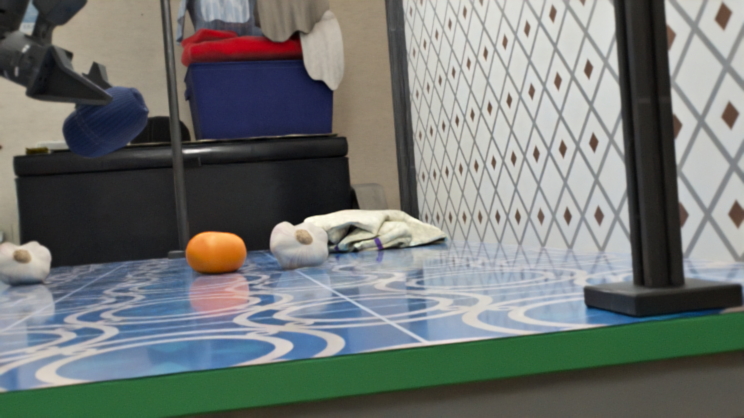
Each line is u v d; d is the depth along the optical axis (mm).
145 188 2498
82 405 354
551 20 959
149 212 2500
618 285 455
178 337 470
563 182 961
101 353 432
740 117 639
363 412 387
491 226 1215
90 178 2464
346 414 385
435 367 383
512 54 1084
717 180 674
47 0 928
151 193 2502
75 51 2908
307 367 372
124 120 911
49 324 587
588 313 442
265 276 891
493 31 1145
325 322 486
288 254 950
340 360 375
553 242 1002
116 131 918
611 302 437
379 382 378
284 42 2641
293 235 953
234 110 2599
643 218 438
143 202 2497
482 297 550
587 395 407
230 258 979
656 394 414
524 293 554
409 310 512
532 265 770
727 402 421
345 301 589
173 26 2980
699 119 692
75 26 2909
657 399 414
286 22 2603
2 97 2857
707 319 408
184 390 362
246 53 2609
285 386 370
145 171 2496
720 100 662
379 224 1259
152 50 2964
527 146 1058
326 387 373
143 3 2958
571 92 923
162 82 2971
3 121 2858
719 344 409
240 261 994
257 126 2622
